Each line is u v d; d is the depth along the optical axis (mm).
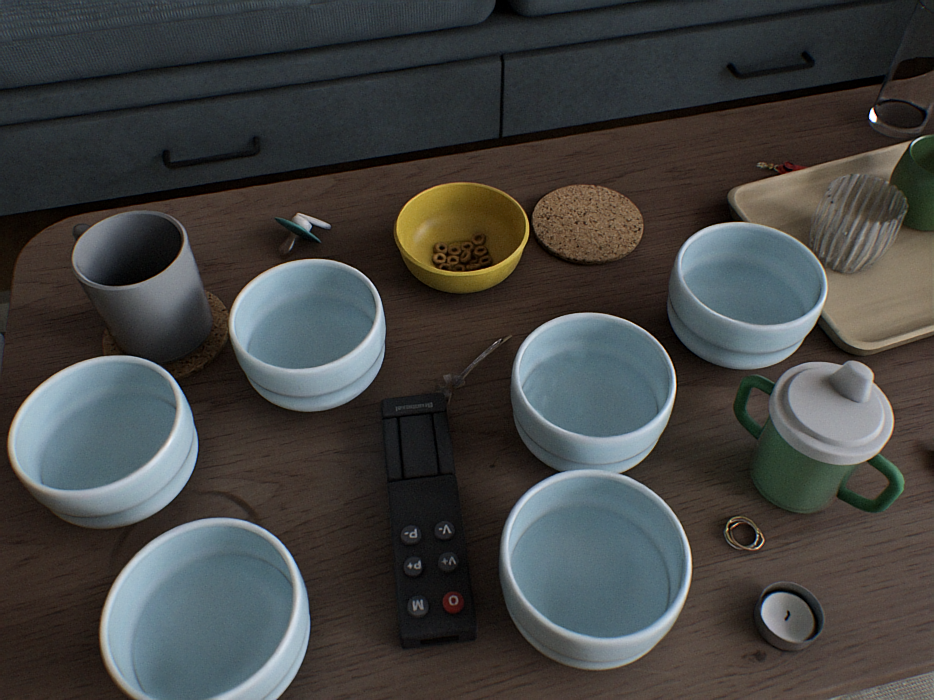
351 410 640
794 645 514
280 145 1260
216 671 507
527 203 782
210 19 1075
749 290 681
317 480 602
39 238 760
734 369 660
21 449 544
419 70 1228
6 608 547
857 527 575
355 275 621
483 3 1148
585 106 1337
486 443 620
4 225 1408
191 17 1069
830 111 863
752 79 1375
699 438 621
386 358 670
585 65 1278
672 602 489
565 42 1246
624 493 521
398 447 595
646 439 539
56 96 1127
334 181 805
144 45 1084
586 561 546
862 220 755
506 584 474
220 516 585
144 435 607
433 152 1515
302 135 1255
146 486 525
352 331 660
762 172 806
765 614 532
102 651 448
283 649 449
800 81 1403
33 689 515
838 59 1386
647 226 761
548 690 510
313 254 744
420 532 550
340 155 1299
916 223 738
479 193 736
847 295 700
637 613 520
